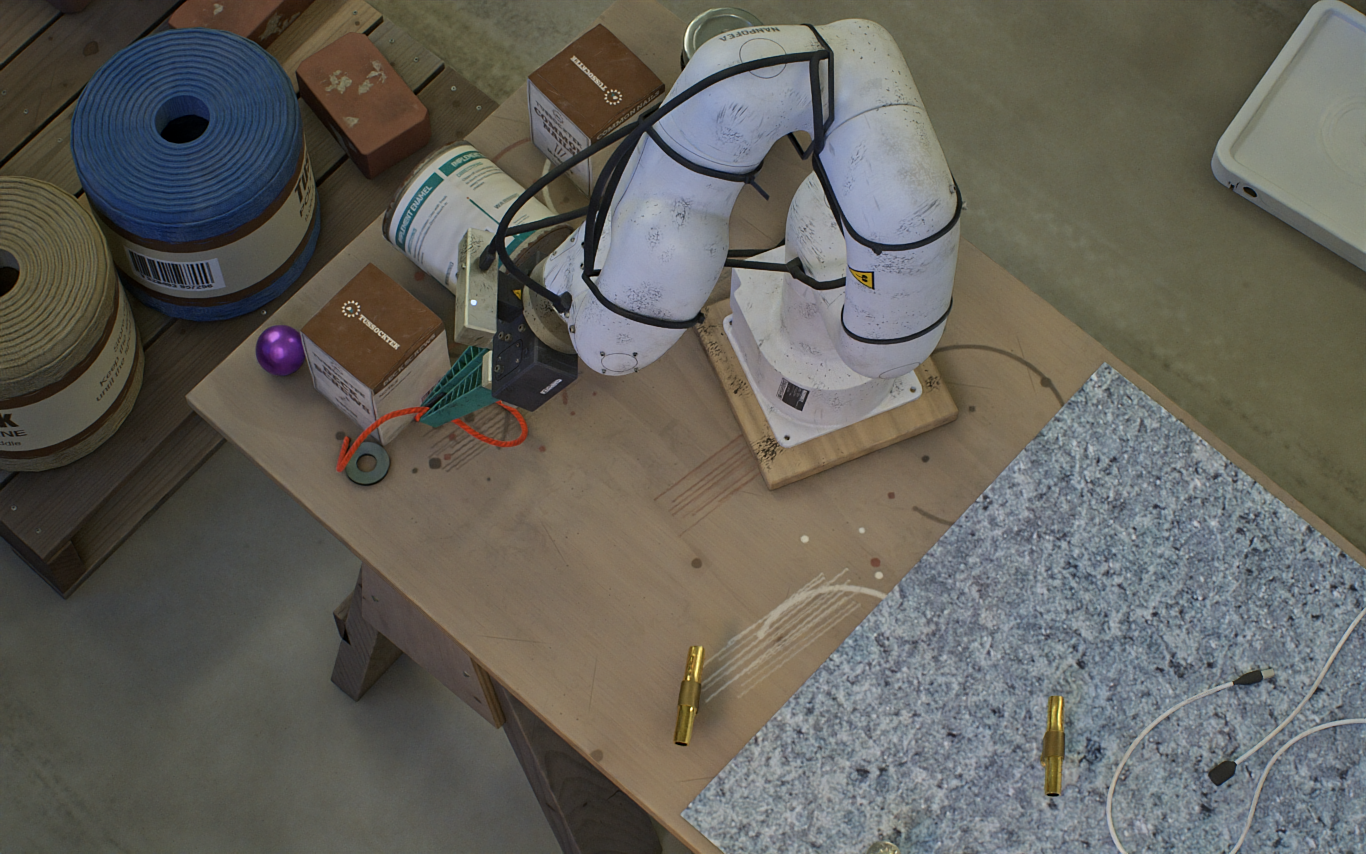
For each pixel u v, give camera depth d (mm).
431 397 2172
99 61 3127
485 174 2252
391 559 2216
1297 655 2196
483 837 2879
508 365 2059
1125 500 2250
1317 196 3196
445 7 3308
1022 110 3264
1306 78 3264
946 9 3322
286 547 3011
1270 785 2149
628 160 1888
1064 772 2151
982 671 2185
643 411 2275
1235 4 3337
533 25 3299
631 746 2155
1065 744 2161
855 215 1818
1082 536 2236
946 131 3249
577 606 2203
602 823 2720
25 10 3156
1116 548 2232
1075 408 2284
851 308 1910
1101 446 2270
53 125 3090
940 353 2304
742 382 2270
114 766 2900
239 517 3024
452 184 2239
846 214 1827
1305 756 2160
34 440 2830
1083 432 2275
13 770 2895
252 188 2791
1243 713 2174
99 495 2900
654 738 2158
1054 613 2207
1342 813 2140
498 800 2896
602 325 1932
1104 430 2276
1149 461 2265
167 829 2873
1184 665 2190
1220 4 3336
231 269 2885
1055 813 2137
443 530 2227
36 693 2932
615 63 2287
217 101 2828
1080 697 2178
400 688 2946
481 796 2897
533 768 2568
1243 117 3225
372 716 2932
